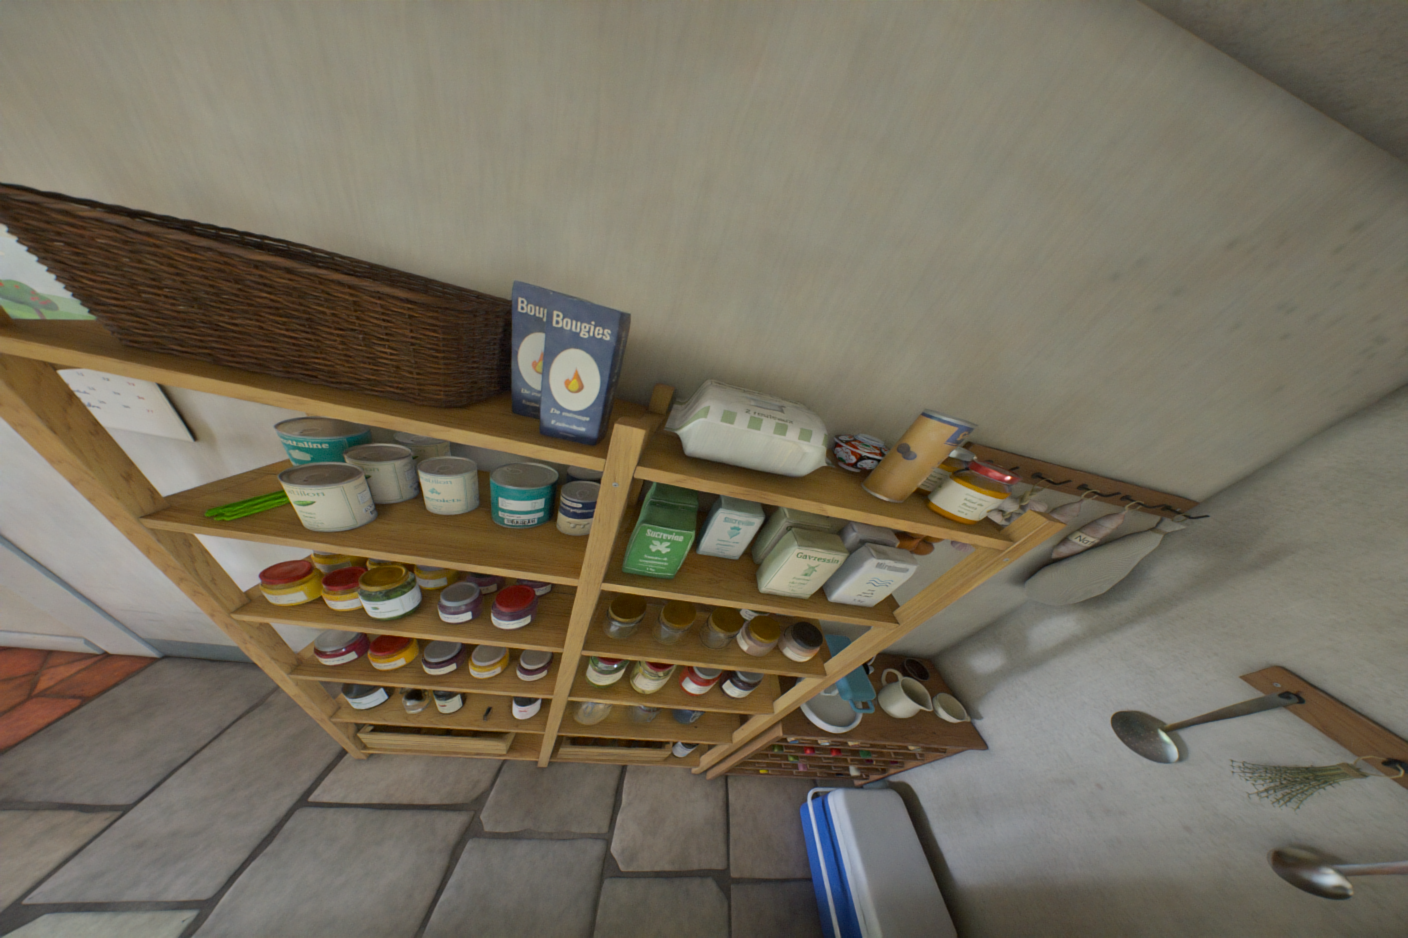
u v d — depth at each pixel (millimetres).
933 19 359
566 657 672
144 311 300
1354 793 554
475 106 393
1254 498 745
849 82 385
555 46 366
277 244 431
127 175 425
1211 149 425
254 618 568
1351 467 652
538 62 373
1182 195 453
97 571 915
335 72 375
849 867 1010
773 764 1233
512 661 849
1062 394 632
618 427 348
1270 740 635
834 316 541
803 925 1036
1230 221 471
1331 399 647
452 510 564
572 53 369
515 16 353
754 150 419
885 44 369
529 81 381
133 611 1039
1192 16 353
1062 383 618
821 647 825
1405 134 404
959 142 418
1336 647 607
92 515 786
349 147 412
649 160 423
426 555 481
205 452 683
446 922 882
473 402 424
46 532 819
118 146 409
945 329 556
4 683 1057
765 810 1267
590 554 474
